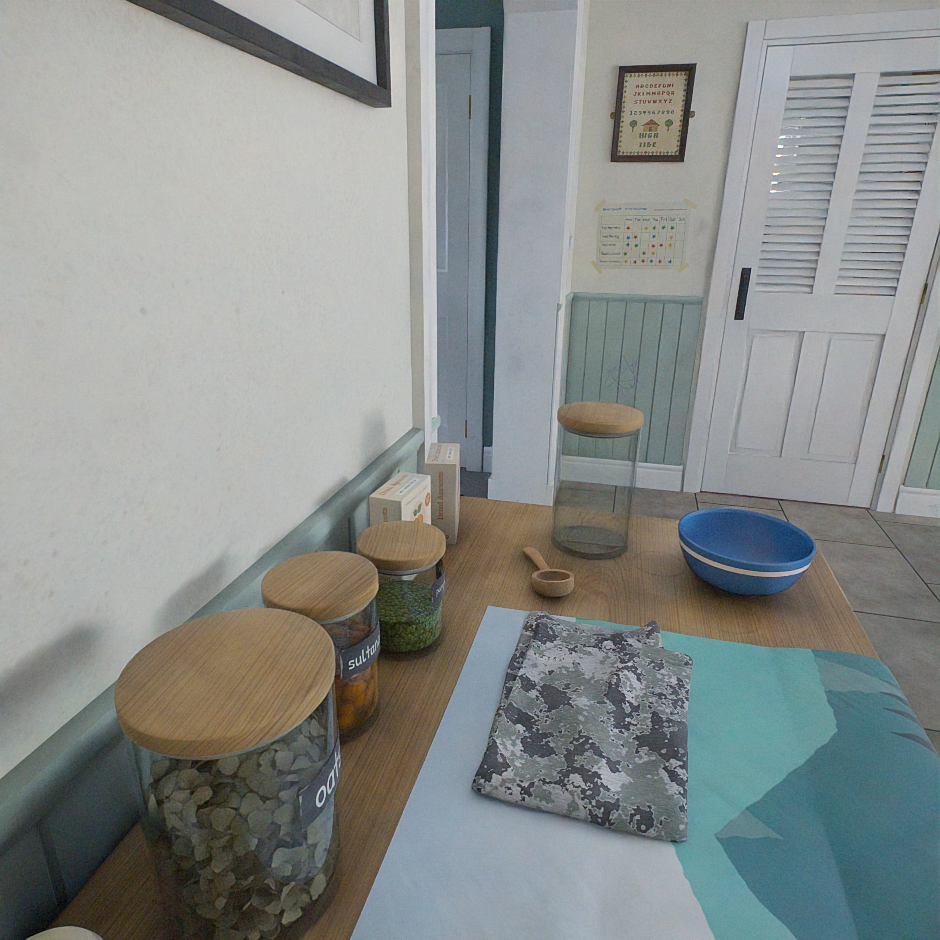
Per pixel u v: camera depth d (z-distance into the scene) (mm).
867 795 491
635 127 2979
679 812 459
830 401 3176
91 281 411
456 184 3252
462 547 866
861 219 2922
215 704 343
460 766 516
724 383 3259
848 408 3168
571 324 3332
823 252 2974
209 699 346
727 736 551
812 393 3179
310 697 353
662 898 418
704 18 2796
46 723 412
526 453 3042
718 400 3292
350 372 800
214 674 365
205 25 469
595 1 2868
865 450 3206
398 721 562
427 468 836
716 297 3120
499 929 398
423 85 886
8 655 381
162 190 464
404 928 398
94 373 420
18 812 376
